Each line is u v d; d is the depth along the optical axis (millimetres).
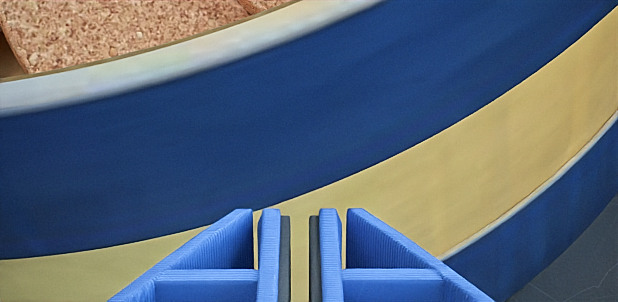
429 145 174
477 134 179
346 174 162
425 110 159
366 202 177
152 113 140
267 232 114
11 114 136
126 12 214
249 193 158
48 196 150
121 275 176
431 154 176
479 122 177
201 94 139
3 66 266
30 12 211
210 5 218
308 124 150
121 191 151
